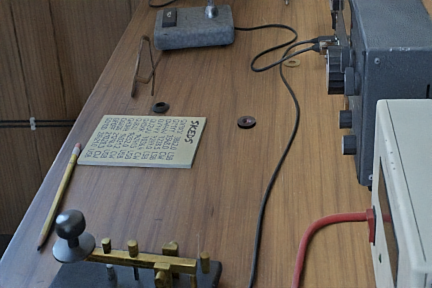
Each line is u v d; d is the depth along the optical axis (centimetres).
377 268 51.8
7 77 161.3
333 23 92.1
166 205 65.6
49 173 72.0
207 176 69.5
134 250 52.5
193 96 85.5
